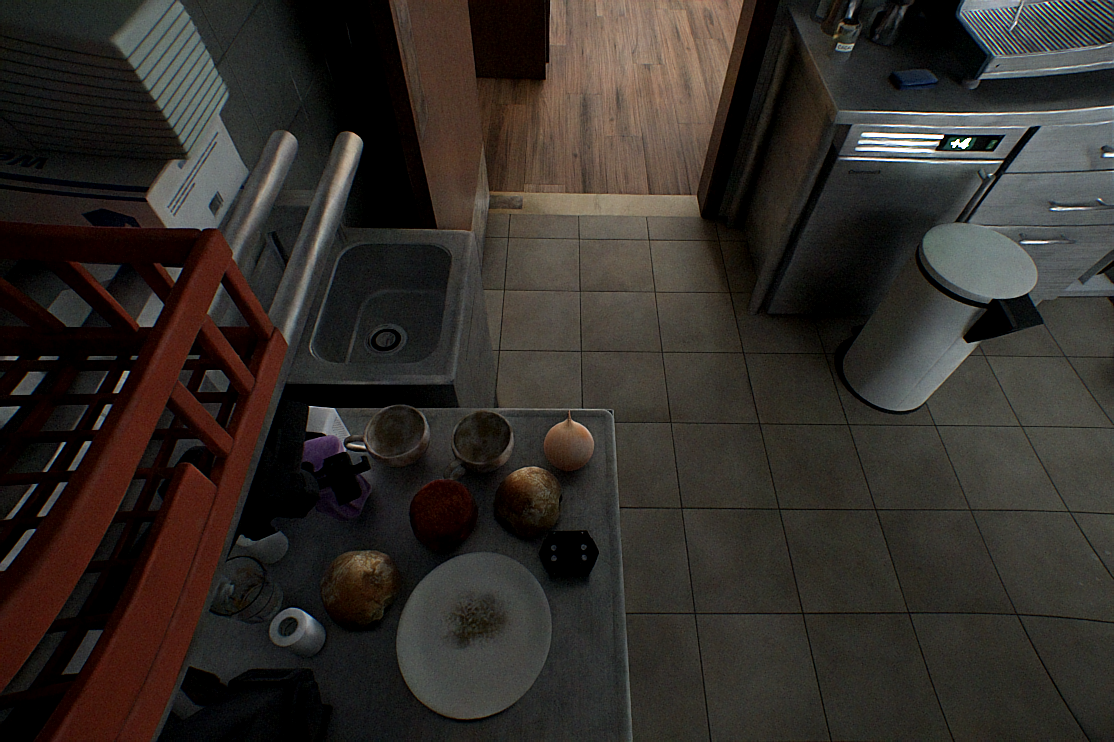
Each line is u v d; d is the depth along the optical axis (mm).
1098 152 1697
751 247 2433
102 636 249
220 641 769
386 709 731
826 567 1739
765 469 1915
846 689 1555
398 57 1167
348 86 1524
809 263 2032
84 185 392
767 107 2135
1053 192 1798
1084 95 1617
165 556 275
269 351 375
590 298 2324
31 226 312
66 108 384
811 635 1628
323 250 470
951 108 1583
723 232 2576
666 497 1845
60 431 348
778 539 1782
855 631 1639
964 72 1694
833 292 2154
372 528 862
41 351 386
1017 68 1556
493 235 2513
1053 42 1630
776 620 1648
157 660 273
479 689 737
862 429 2017
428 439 897
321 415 864
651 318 2274
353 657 763
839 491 1881
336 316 1181
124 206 396
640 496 1843
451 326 1108
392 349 1236
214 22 942
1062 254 2007
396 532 859
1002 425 2049
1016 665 1610
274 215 539
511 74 3220
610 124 3025
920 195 1804
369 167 1697
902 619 1662
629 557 1732
